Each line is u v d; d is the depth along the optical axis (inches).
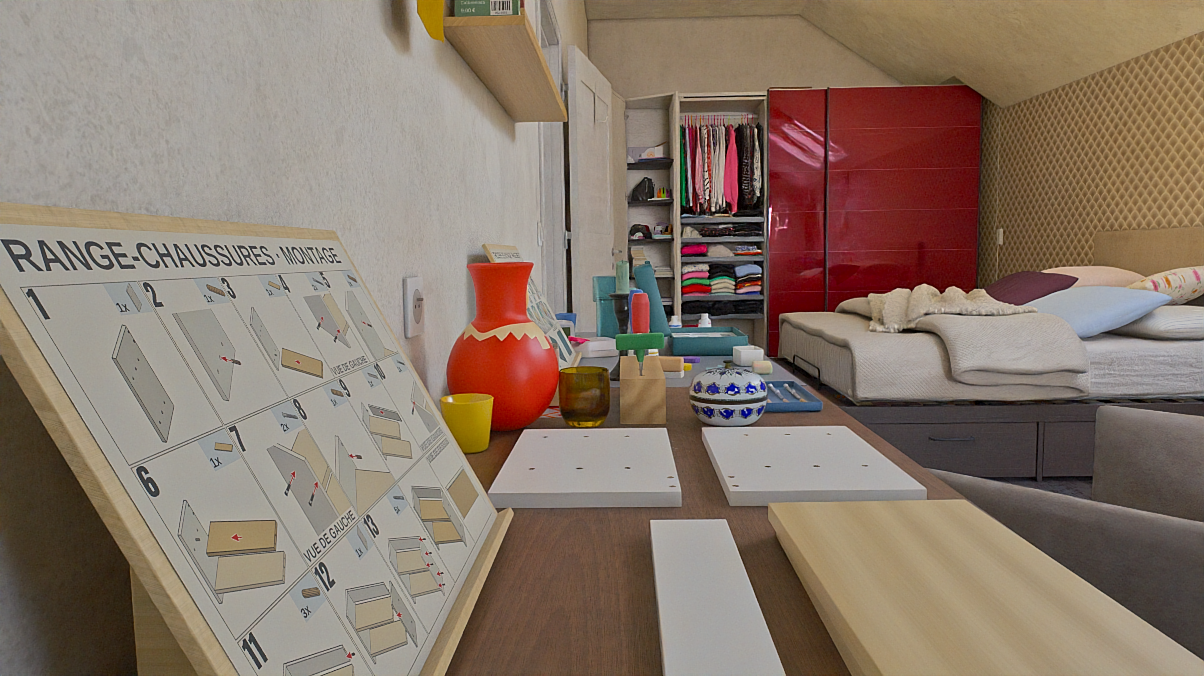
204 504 14.52
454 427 40.81
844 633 19.35
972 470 136.74
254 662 13.62
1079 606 19.74
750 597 22.02
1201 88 165.45
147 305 16.02
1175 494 52.21
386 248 40.43
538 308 70.18
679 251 265.33
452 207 56.15
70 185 17.40
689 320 289.94
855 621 19.14
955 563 22.58
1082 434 135.70
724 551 25.46
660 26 281.54
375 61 39.06
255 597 14.51
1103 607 19.67
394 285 41.75
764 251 264.97
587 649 20.53
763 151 264.21
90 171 18.05
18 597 15.75
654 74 283.13
